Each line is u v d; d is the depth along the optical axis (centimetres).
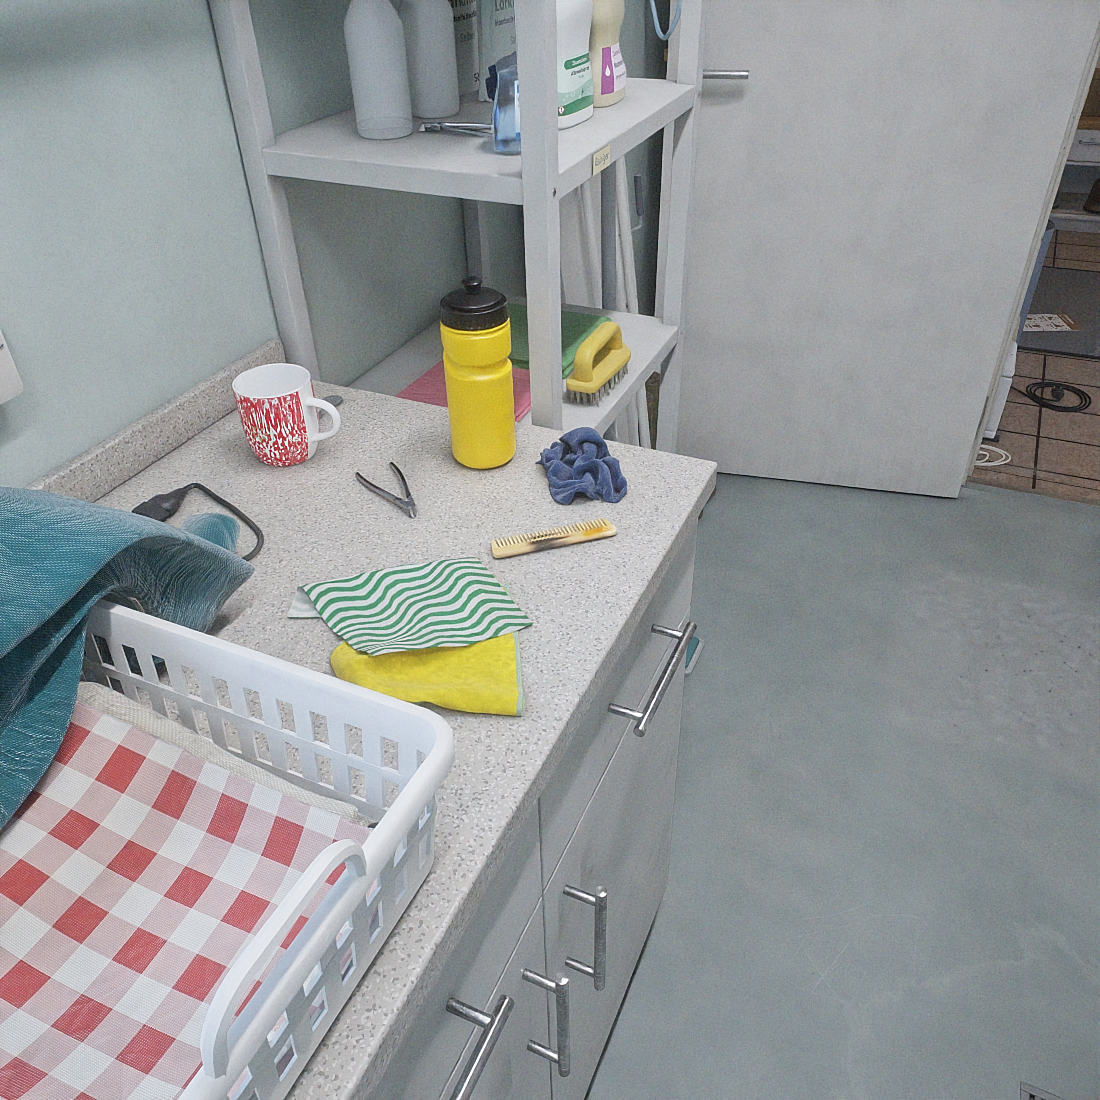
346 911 48.7
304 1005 50.0
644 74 223.2
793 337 242.1
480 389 98.2
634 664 97.4
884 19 198.3
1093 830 171.4
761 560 237.9
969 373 236.4
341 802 60.7
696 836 171.5
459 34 128.6
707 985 149.2
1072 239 421.4
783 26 203.3
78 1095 49.6
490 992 77.3
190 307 109.4
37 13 85.6
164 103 99.9
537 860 81.1
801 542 243.7
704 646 212.5
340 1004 55.0
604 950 94.9
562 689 76.7
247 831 61.4
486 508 98.5
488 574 87.0
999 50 196.6
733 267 235.5
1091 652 208.5
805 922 157.6
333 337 135.4
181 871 60.8
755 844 169.9
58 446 97.4
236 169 111.1
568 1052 89.9
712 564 237.0
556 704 75.4
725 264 235.6
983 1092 136.3
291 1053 52.5
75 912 58.2
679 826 173.4
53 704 63.3
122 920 58.3
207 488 101.1
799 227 226.1
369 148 109.0
